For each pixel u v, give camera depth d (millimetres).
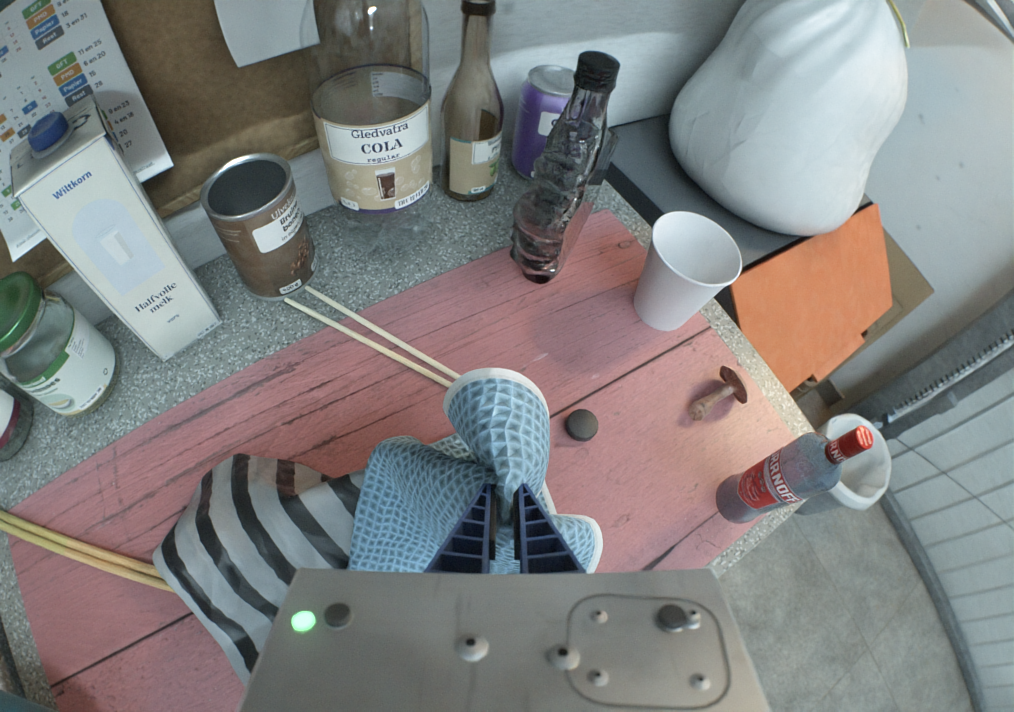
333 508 307
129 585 331
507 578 111
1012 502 883
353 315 419
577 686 85
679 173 537
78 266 265
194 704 305
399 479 278
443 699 84
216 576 305
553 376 413
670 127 526
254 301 428
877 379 1241
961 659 1129
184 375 398
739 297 483
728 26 485
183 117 301
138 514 351
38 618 312
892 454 1273
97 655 308
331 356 409
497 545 200
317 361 407
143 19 215
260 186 385
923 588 1253
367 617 101
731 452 398
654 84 543
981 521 1007
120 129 266
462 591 108
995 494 939
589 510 374
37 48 175
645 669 87
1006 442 863
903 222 941
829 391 1430
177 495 360
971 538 1057
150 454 370
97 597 325
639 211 542
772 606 1229
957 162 711
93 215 246
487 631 98
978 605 1067
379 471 302
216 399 390
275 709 81
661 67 518
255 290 416
